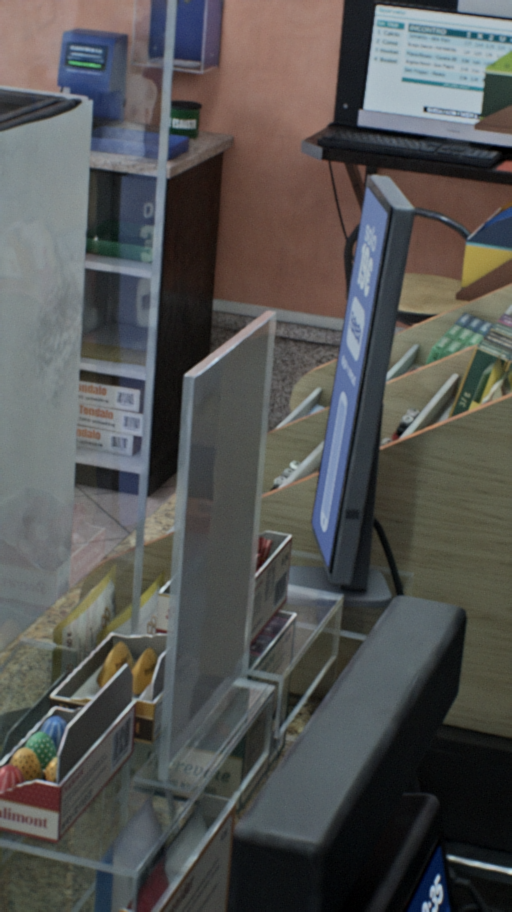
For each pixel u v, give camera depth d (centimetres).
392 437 209.7
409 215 160.9
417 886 80.0
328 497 174.1
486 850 186.6
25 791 117.9
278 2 540.9
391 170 545.0
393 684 81.6
